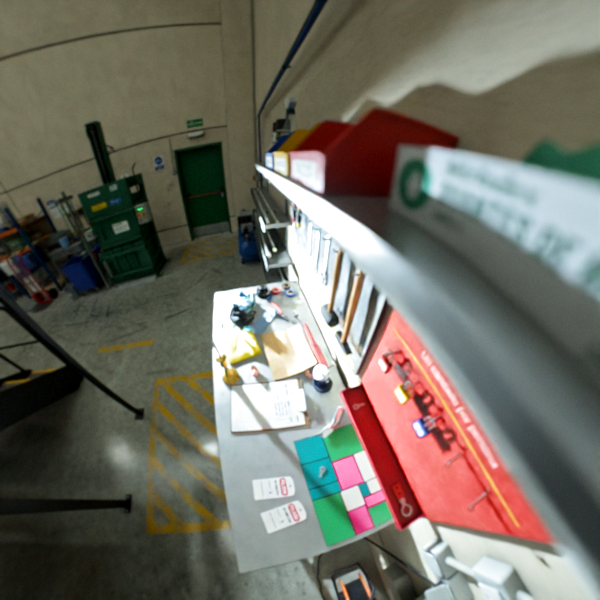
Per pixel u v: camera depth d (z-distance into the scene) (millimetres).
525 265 68
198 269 3264
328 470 588
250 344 1008
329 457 626
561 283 51
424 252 110
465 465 239
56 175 2062
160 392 1602
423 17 136
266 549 368
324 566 682
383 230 132
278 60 852
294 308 1246
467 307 73
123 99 1863
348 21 259
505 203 71
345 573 643
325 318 759
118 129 2151
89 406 1308
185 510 883
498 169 68
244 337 1048
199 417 1482
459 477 247
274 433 700
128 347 1953
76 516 628
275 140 766
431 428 308
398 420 465
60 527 542
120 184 1963
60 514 597
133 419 1339
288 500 503
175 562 610
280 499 505
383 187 218
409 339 406
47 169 1913
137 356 1877
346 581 606
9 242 1813
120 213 2188
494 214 80
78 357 1713
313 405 797
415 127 169
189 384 1714
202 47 1758
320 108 564
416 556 349
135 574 502
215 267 3301
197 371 1833
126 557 556
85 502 534
